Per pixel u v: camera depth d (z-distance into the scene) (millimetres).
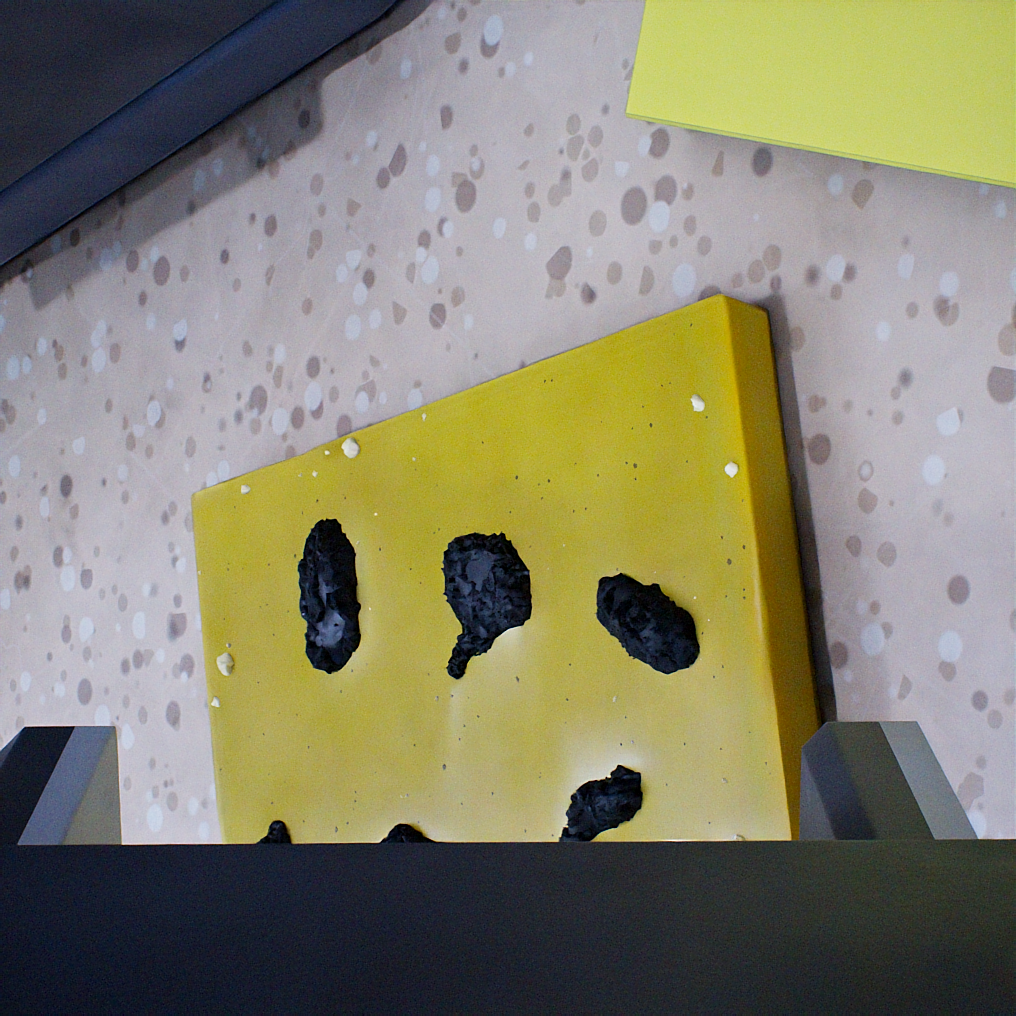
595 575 340
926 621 314
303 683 379
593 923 164
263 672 386
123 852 173
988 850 172
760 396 327
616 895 167
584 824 338
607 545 339
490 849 173
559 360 346
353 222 389
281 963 159
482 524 355
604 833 337
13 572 446
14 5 358
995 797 306
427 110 379
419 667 362
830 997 156
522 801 347
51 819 212
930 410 315
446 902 166
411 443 365
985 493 309
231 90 392
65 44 371
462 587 354
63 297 440
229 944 161
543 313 361
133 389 425
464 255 372
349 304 389
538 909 165
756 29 322
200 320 414
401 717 364
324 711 376
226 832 390
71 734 234
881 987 157
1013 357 307
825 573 325
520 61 366
